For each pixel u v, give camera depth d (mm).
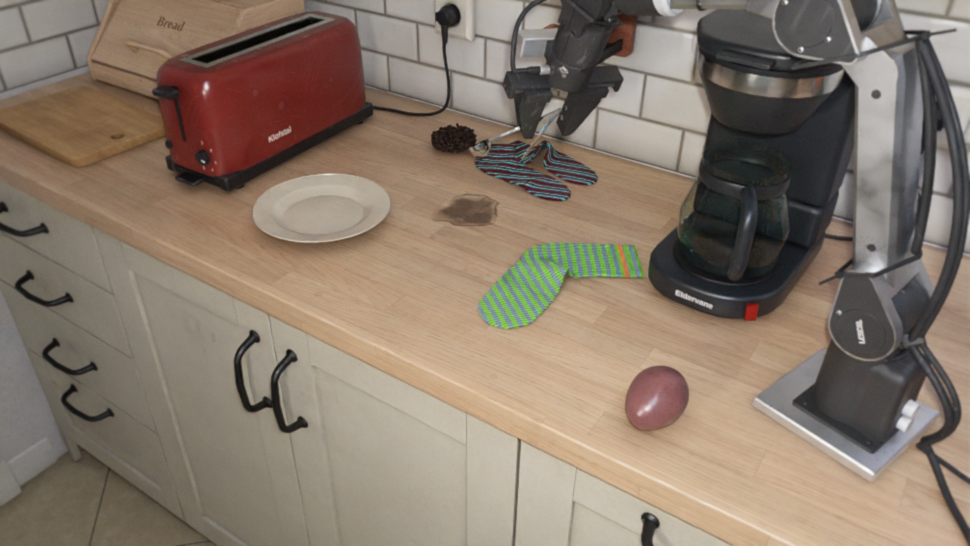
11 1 1492
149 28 1518
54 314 1512
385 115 1456
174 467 1530
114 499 1824
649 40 1191
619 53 1211
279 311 990
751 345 908
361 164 1287
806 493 730
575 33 845
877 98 644
